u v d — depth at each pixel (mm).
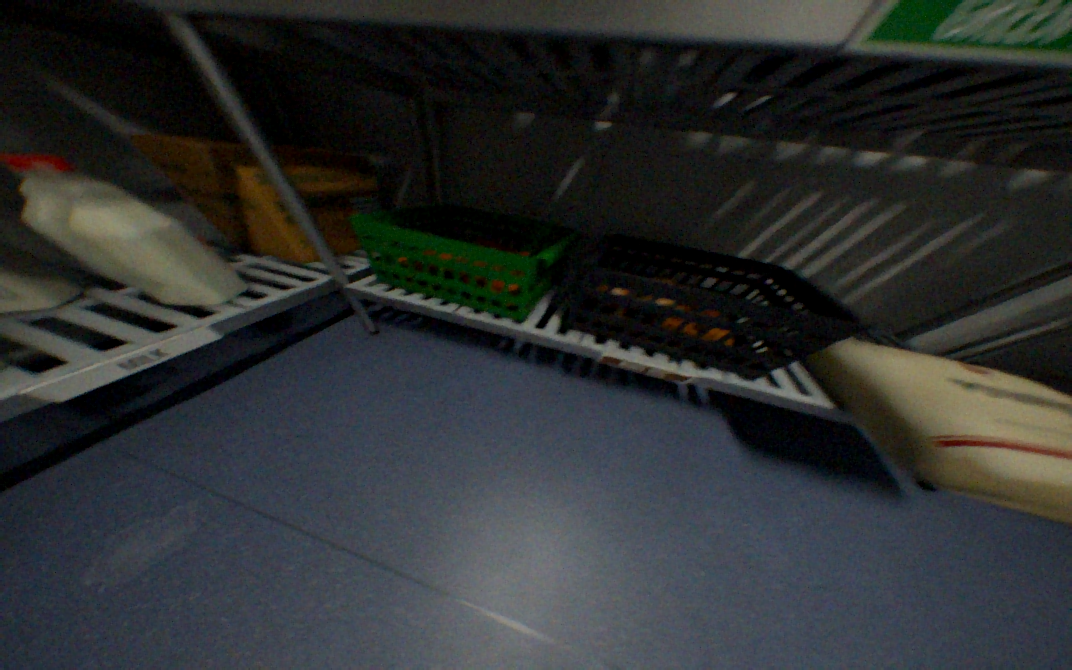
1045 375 580
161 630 258
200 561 300
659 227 633
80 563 288
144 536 312
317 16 204
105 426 412
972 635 325
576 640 284
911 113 295
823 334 318
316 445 426
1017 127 293
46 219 283
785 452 522
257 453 405
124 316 578
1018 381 349
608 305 429
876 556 386
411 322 745
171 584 283
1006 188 425
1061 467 235
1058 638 333
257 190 447
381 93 581
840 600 339
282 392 502
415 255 435
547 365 658
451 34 198
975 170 419
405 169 709
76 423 410
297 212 393
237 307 416
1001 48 132
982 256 500
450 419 495
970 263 513
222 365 539
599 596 315
